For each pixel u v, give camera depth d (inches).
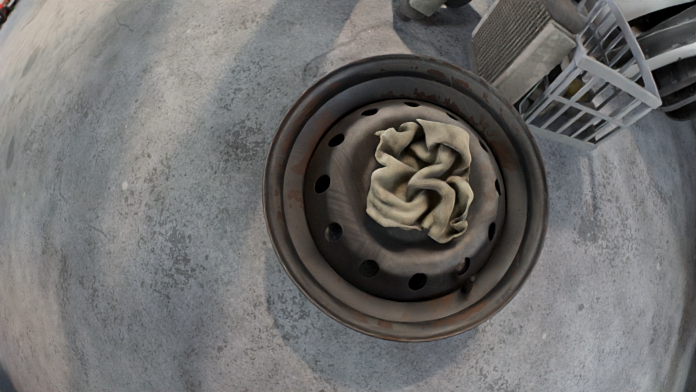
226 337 18.92
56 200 21.51
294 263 14.25
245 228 21.15
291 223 16.02
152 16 28.20
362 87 18.27
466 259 20.56
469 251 14.69
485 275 15.45
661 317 17.69
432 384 18.04
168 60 25.71
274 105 23.83
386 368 18.48
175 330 18.84
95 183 22.05
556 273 20.05
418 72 17.70
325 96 17.08
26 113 25.46
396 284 15.02
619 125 17.40
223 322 19.23
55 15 33.57
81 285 19.23
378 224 15.95
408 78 18.39
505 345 18.66
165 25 27.41
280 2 27.47
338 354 18.79
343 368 18.49
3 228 20.09
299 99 16.18
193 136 23.17
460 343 18.88
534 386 17.42
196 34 26.57
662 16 21.78
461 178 14.43
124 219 21.16
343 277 16.16
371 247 14.75
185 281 19.96
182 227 21.09
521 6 16.17
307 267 15.32
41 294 18.36
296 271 14.08
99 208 21.38
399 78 18.39
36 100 25.98
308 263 15.44
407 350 18.84
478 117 17.99
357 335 19.18
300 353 18.77
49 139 23.72
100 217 21.15
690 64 15.59
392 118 16.66
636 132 23.97
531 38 15.22
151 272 20.03
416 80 18.40
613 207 21.48
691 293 17.80
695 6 9.92
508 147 17.28
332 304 13.73
